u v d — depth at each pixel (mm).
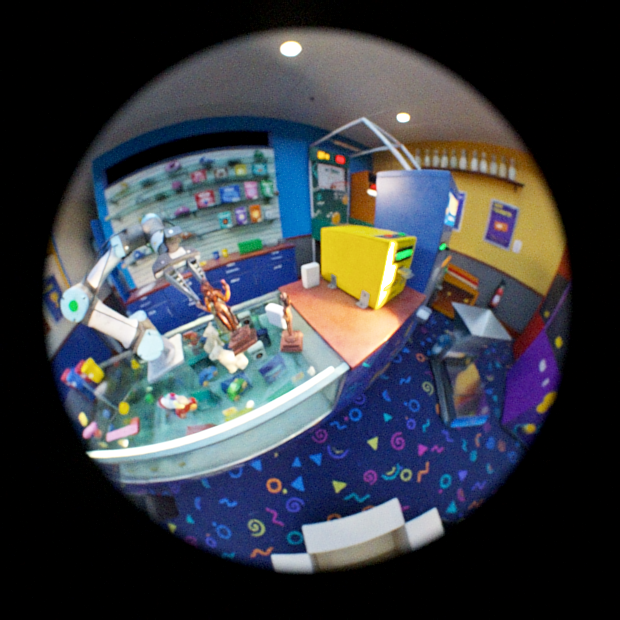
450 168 1135
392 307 621
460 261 1734
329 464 651
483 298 1485
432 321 1685
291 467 643
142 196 840
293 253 1965
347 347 464
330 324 562
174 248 257
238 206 1630
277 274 1982
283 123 1270
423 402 887
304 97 797
